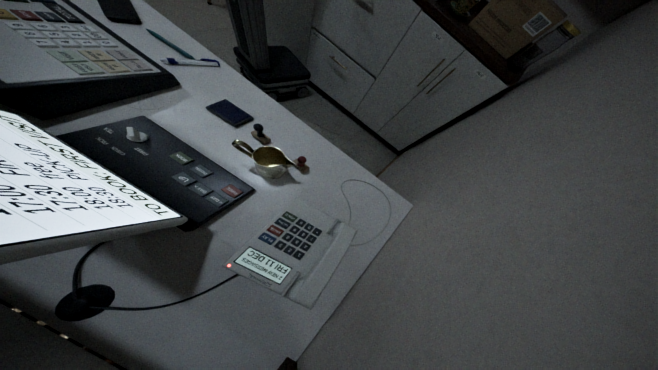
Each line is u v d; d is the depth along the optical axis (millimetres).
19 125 188
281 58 1154
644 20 487
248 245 263
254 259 256
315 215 338
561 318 132
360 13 827
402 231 397
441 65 813
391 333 211
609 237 153
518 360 129
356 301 301
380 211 423
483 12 681
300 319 293
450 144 737
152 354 226
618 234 151
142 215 179
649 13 505
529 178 274
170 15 1252
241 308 272
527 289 160
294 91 1281
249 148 278
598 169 212
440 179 500
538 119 414
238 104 391
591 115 302
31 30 259
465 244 249
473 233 256
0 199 112
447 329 176
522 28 657
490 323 157
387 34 834
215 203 285
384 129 1351
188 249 275
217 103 360
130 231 156
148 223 175
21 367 170
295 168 385
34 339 192
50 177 152
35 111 251
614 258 140
